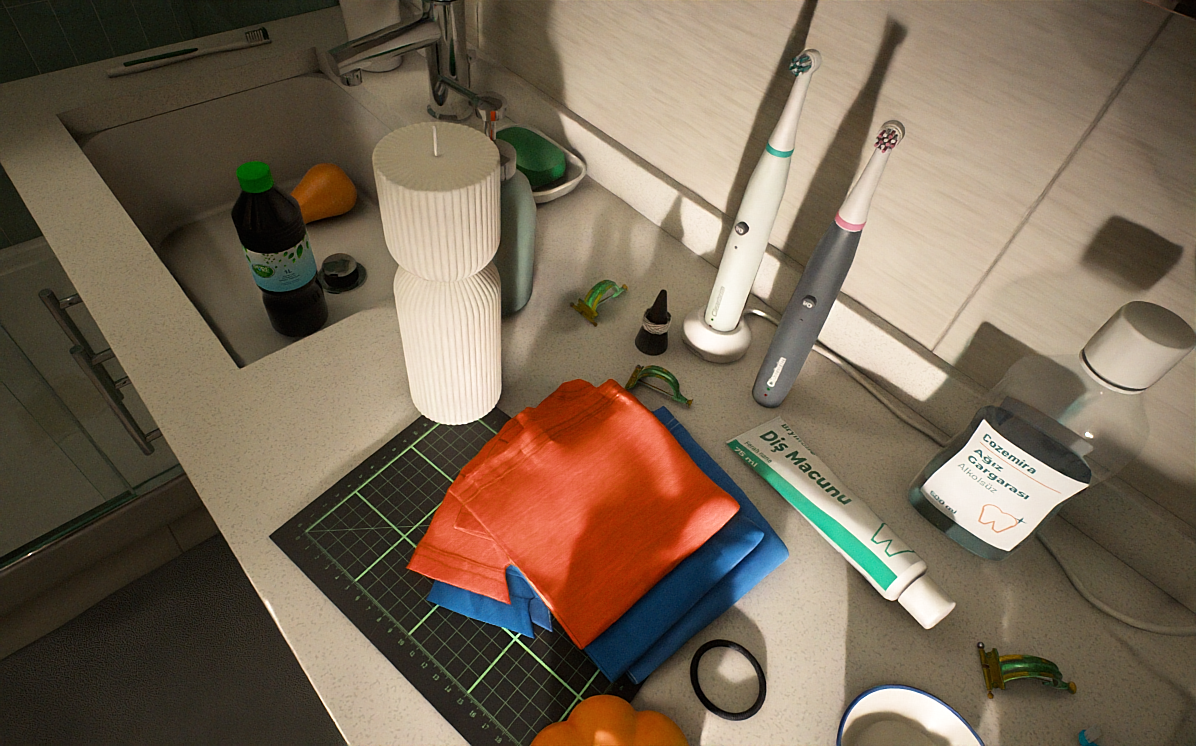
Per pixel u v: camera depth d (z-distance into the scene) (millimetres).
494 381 499
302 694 1156
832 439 533
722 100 575
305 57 872
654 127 648
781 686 408
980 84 423
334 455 485
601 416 500
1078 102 389
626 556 422
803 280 457
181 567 1279
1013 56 403
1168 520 450
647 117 649
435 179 360
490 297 435
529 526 439
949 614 447
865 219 414
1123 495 461
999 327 485
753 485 499
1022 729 404
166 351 533
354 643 403
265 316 785
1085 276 428
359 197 943
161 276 585
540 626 417
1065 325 451
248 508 453
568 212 692
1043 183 422
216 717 1125
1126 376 352
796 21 493
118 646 1181
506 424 509
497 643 408
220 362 530
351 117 881
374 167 363
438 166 368
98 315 550
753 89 547
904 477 515
